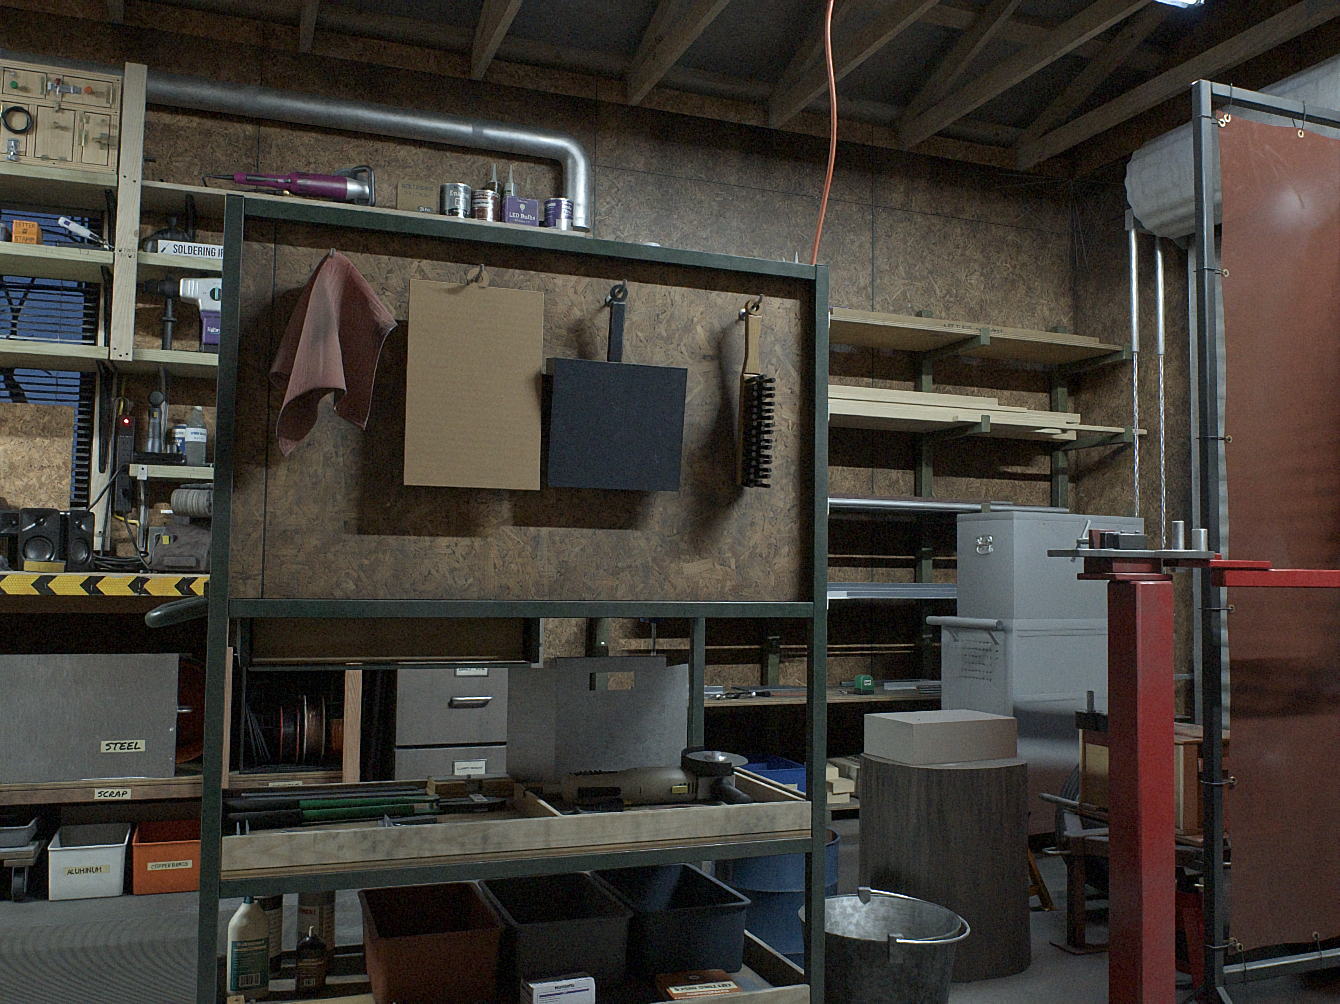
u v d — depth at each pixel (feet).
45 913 9.580
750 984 6.553
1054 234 17.254
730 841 6.054
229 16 13.191
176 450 12.388
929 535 15.905
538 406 5.747
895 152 16.323
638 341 6.105
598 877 7.319
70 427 12.348
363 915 6.787
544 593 5.851
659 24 13.827
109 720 10.367
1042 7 14.727
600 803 6.431
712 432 6.230
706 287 6.263
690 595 6.134
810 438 6.406
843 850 12.324
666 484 5.985
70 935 8.989
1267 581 6.532
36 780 10.130
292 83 13.406
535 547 5.847
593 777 6.596
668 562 6.099
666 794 6.711
